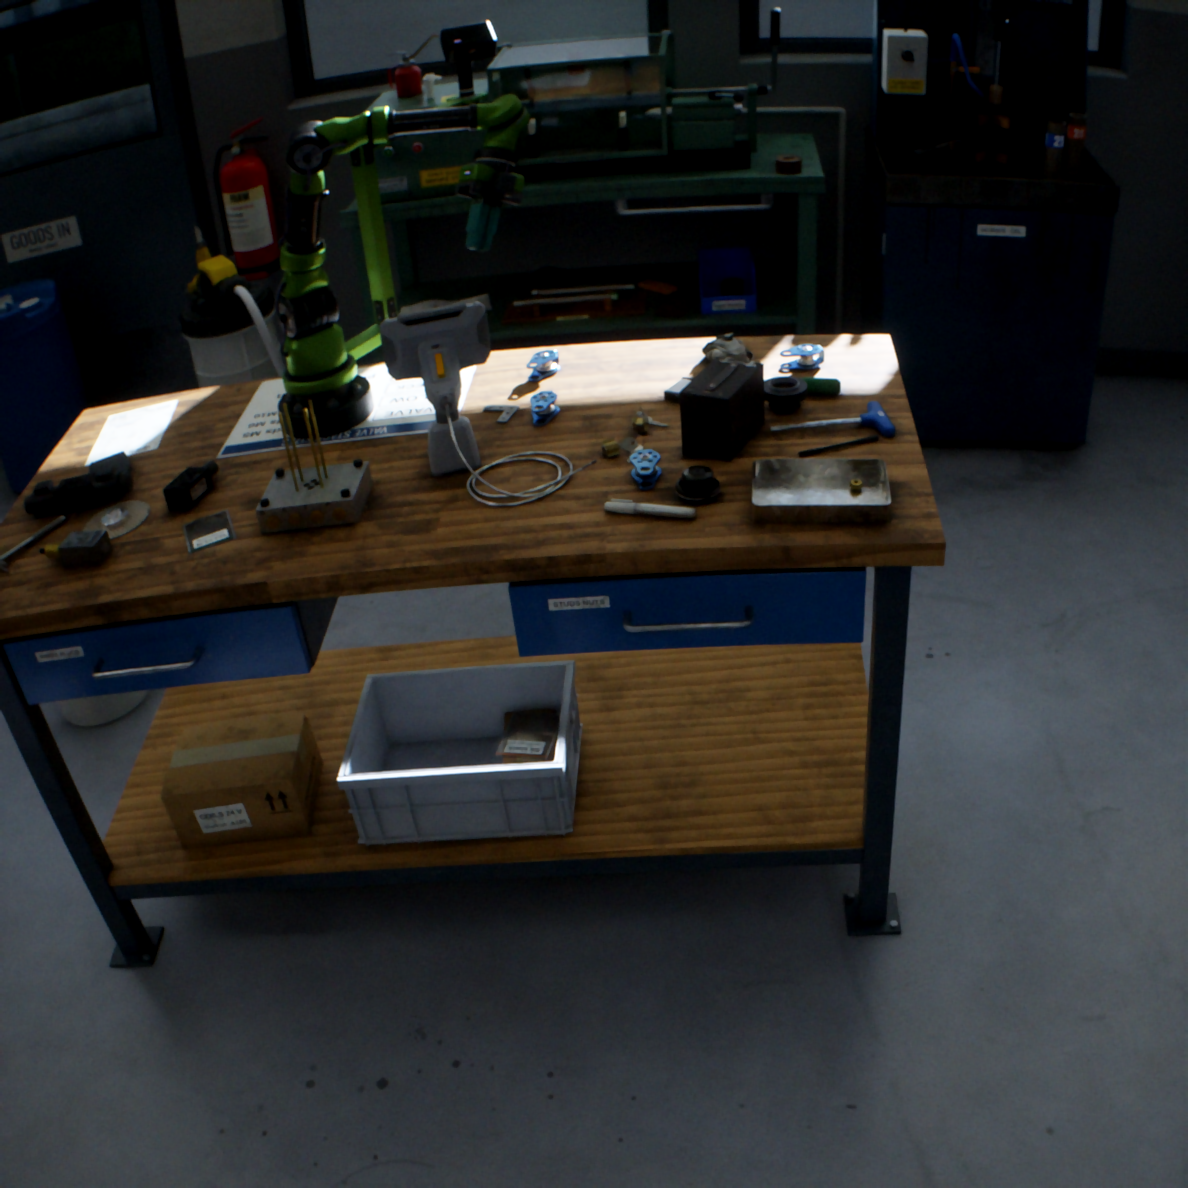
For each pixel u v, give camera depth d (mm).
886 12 3081
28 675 1890
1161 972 2447
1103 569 3306
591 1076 2288
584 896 2555
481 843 2340
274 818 2313
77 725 2919
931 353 3453
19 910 2529
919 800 2733
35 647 1851
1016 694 2962
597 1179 2157
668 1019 2368
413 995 2396
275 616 1869
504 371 2215
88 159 3263
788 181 3037
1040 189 3067
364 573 1796
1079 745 2853
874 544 1827
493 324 3378
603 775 2454
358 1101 2245
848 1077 2292
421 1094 2257
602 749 2501
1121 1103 2260
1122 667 3038
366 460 2011
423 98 2915
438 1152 2183
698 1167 2175
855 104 3355
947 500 3508
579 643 1963
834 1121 2235
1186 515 3505
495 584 3239
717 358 1988
